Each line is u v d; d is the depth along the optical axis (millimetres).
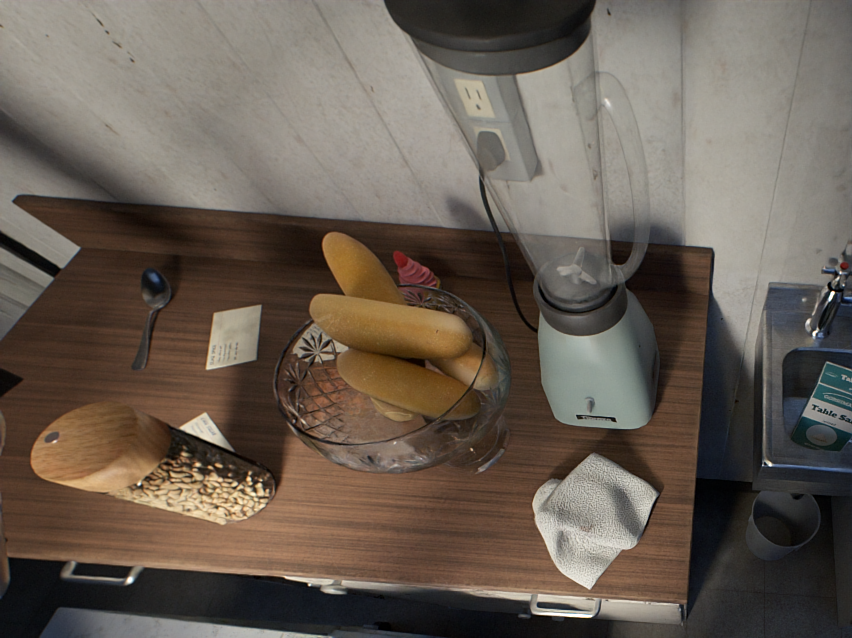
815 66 404
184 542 482
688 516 515
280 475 517
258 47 418
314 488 512
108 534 483
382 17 391
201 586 1316
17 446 519
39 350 572
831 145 465
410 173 524
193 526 490
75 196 584
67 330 586
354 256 376
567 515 448
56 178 561
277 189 555
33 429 528
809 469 578
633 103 441
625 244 586
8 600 1281
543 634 1297
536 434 550
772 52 397
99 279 622
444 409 403
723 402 963
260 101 462
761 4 368
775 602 1358
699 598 1354
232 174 540
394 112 463
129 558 474
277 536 489
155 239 619
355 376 367
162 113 479
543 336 439
